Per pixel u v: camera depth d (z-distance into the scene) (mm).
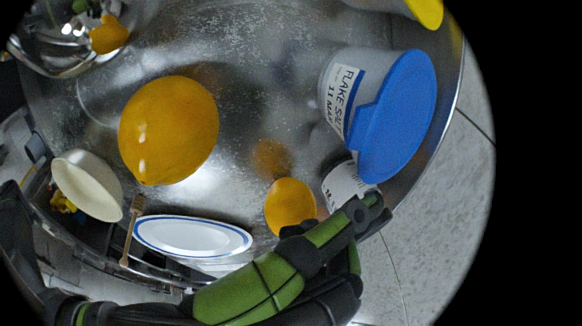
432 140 67
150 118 57
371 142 68
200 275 2380
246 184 201
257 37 96
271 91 127
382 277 138
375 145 72
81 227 1244
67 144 125
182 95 66
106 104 111
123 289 1520
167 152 61
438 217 57
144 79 106
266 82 122
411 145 78
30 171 576
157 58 97
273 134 156
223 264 509
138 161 58
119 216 151
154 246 314
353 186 149
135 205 181
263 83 122
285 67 113
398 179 131
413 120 61
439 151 65
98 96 103
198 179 187
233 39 96
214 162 172
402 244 117
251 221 271
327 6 72
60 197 757
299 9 78
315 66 112
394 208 136
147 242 296
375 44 87
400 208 139
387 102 51
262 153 171
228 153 166
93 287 953
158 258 2025
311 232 54
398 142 73
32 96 59
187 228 259
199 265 508
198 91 75
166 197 206
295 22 86
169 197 206
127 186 186
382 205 56
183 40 92
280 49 103
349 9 68
